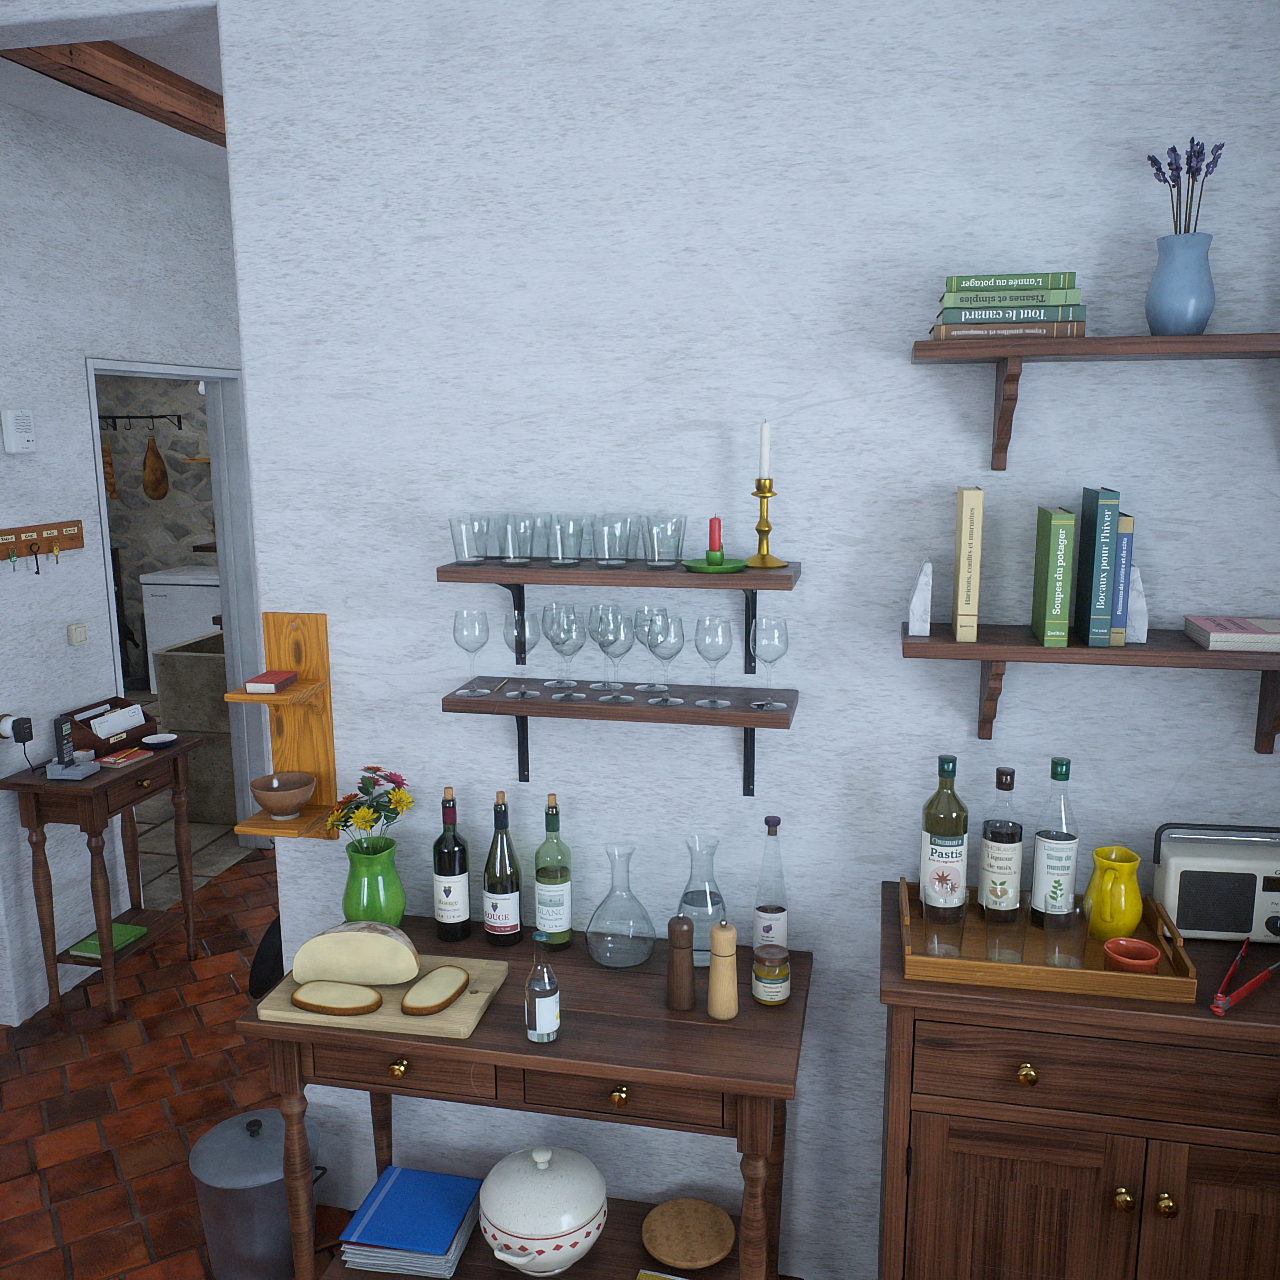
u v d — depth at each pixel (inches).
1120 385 77.39
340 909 98.27
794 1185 93.75
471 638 91.03
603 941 91.17
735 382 82.88
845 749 86.12
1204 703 79.98
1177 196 71.29
